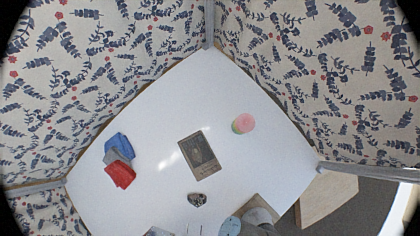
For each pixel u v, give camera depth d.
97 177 0.422
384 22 0.072
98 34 0.205
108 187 0.416
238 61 0.505
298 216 1.023
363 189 1.100
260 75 0.458
